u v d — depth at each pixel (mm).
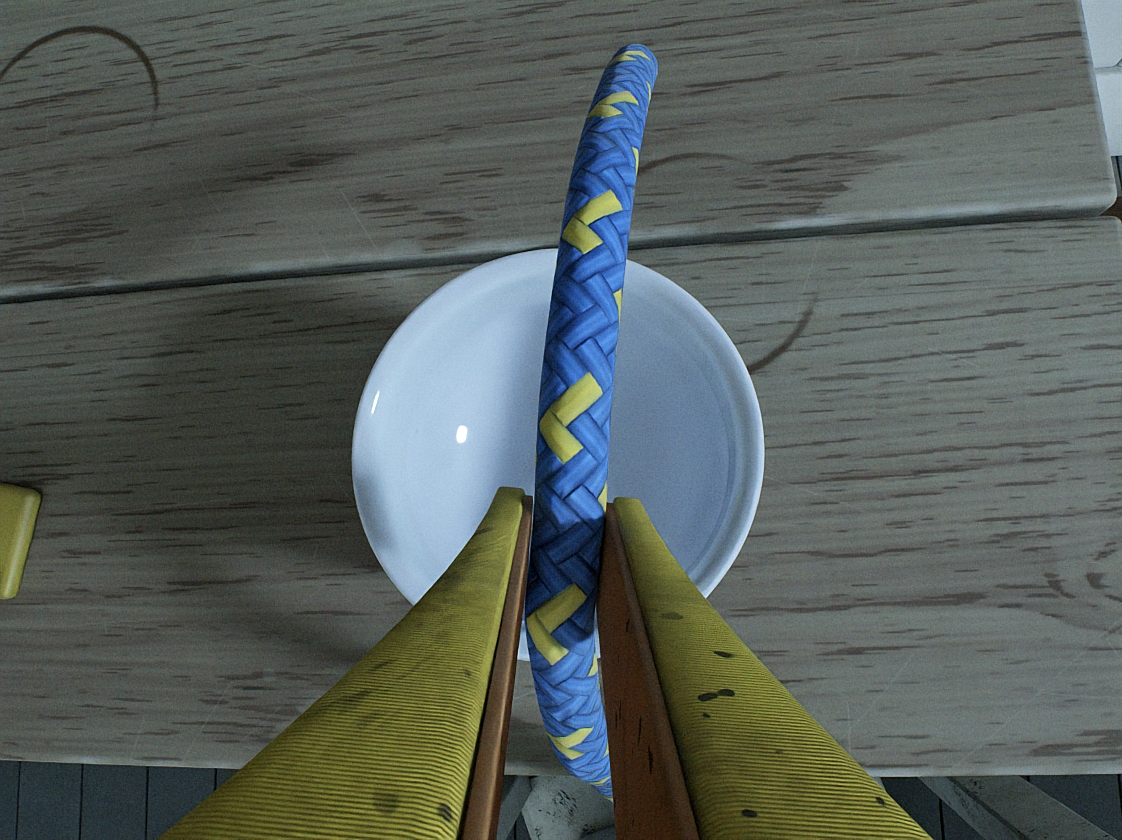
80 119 223
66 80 226
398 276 200
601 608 89
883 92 189
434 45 210
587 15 205
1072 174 180
